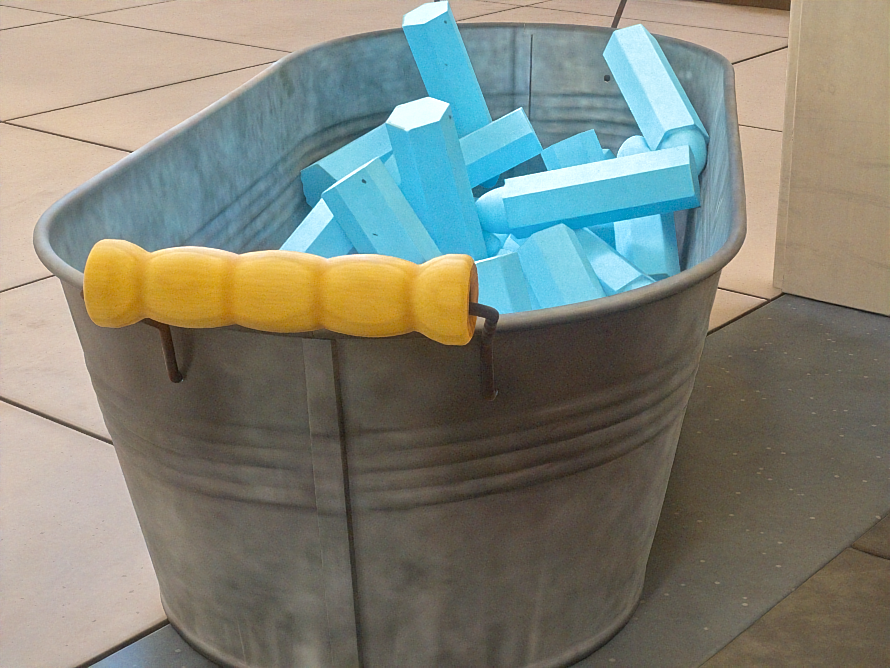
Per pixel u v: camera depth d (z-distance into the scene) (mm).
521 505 431
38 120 1130
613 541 461
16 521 562
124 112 1151
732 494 577
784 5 1516
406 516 424
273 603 447
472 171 740
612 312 408
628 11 1524
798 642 484
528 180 652
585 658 477
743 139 1060
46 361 703
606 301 406
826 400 655
